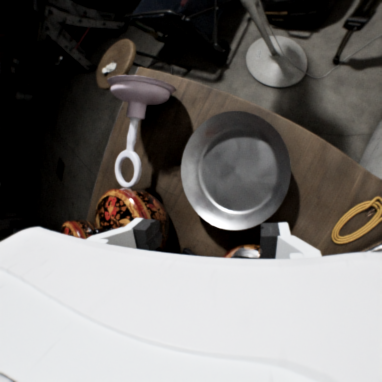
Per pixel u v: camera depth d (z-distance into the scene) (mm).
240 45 1152
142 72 392
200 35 922
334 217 220
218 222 276
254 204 271
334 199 220
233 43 1177
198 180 311
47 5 1262
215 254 316
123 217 289
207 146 305
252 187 272
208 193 307
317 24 848
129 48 917
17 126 2901
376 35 746
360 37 771
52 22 1574
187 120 336
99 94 1984
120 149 428
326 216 226
